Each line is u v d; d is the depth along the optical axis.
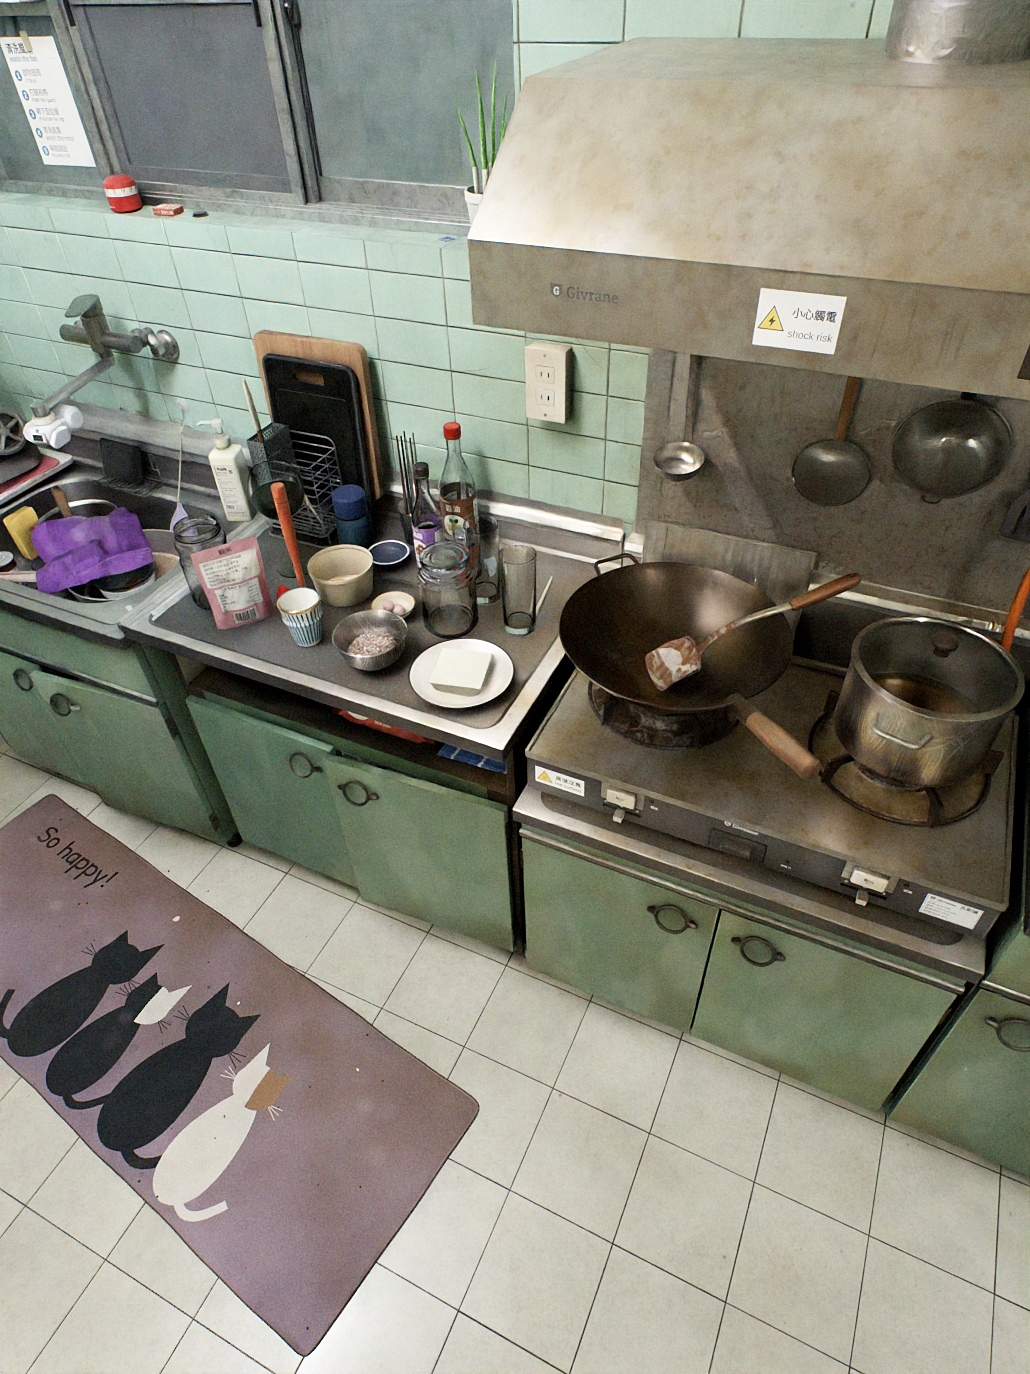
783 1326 1.402
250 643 1.514
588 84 0.843
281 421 1.705
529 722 1.379
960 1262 1.458
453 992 1.857
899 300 0.719
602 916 1.525
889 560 1.401
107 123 1.616
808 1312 1.414
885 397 1.242
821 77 0.795
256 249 1.552
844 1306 1.418
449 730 1.329
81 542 1.925
